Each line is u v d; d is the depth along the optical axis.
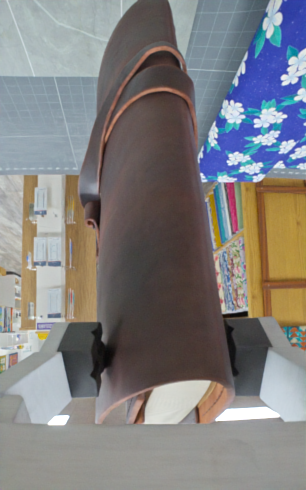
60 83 0.608
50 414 0.087
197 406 0.129
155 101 0.123
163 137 0.110
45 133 0.775
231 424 0.053
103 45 0.521
